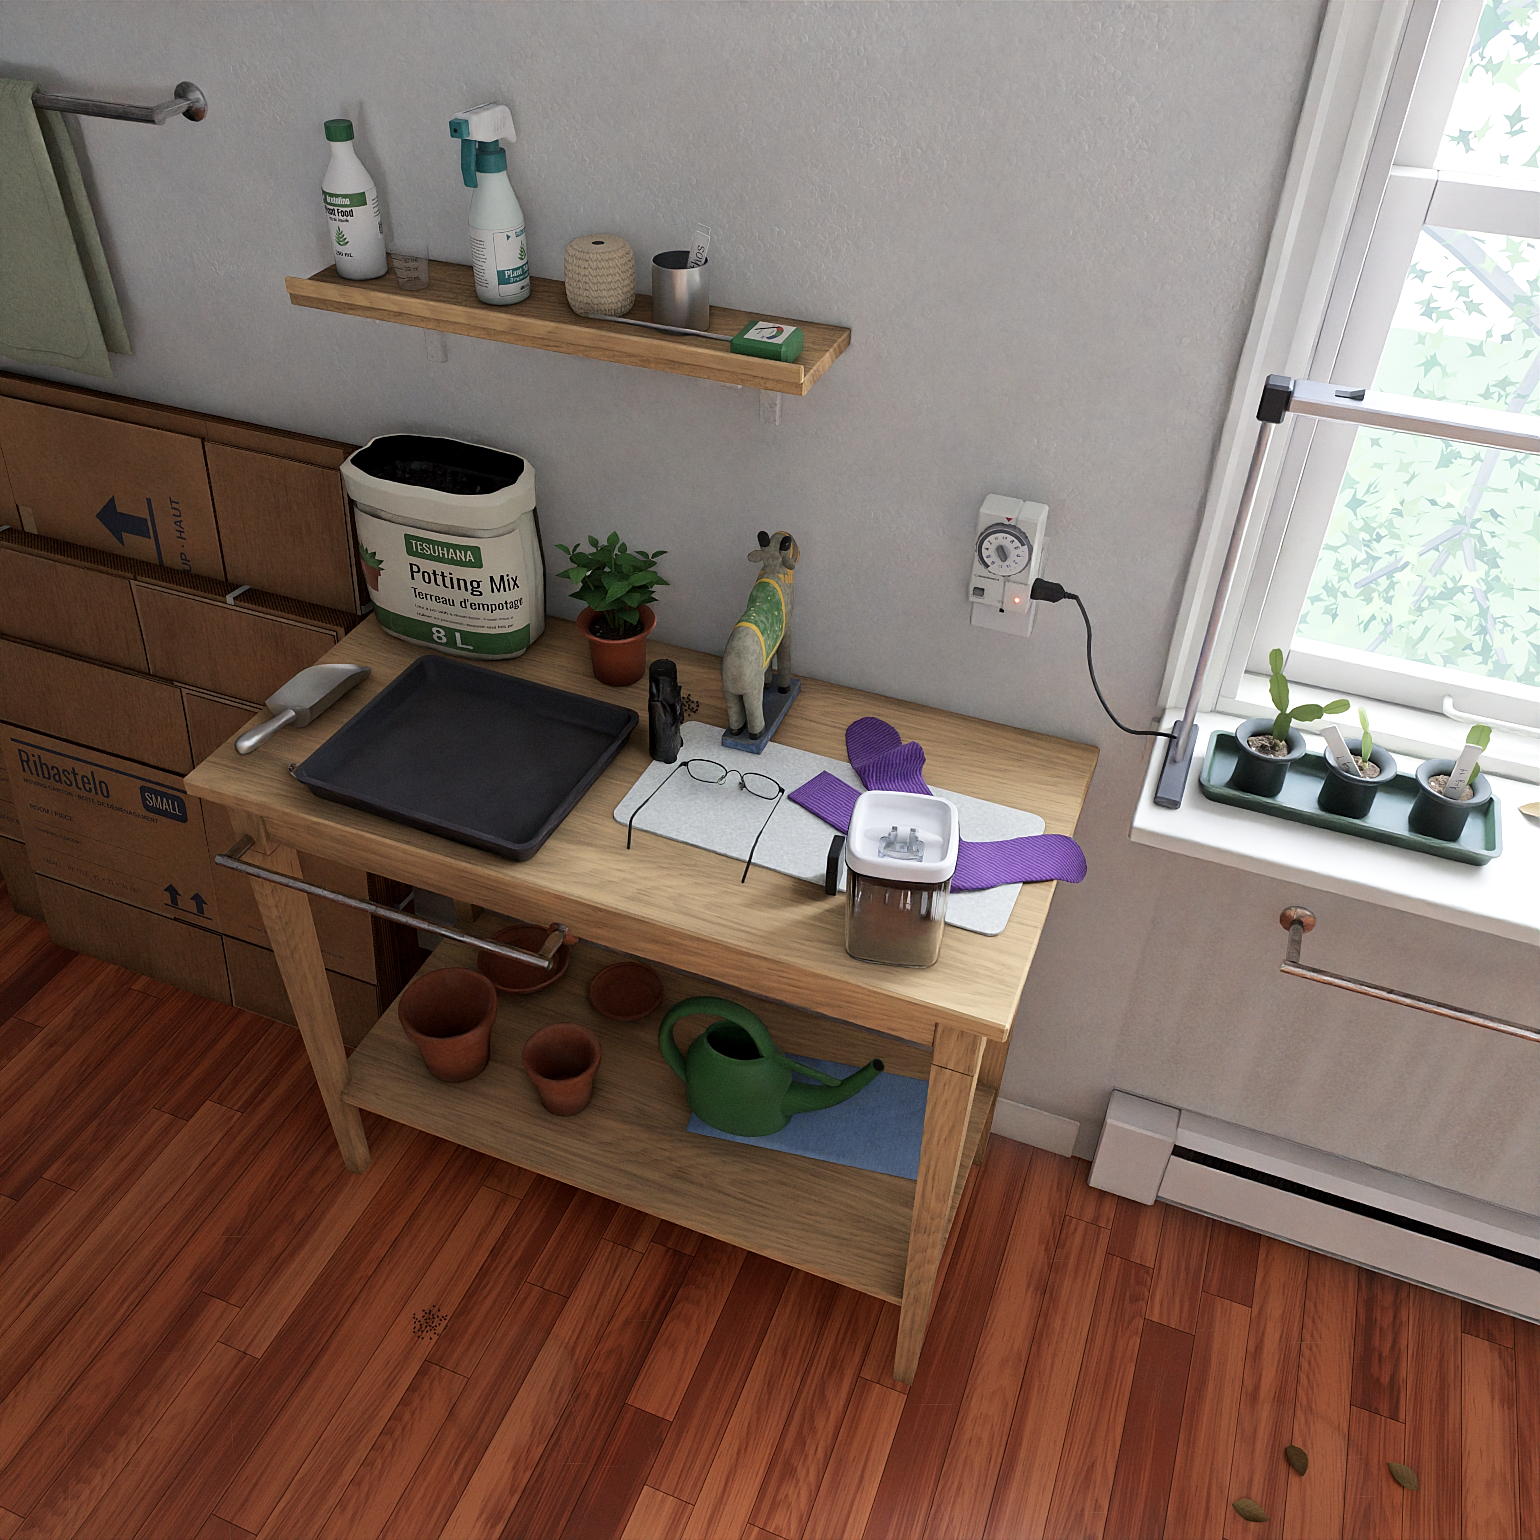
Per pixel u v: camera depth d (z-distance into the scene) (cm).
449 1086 199.8
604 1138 193.3
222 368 184.8
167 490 194.1
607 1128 194.6
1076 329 139.3
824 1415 183.6
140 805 220.5
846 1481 177.0
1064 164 130.5
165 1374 186.6
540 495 177.5
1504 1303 190.4
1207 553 146.4
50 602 207.8
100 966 243.3
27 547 204.8
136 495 196.8
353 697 172.1
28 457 200.9
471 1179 210.9
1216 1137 196.1
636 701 172.3
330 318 173.2
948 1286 198.3
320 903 215.6
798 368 136.2
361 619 192.5
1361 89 116.9
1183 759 149.8
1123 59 123.4
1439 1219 187.4
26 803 231.1
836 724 169.3
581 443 170.3
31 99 160.5
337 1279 197.7
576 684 174.9
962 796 158.4
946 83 130.1
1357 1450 181.1
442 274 158.3
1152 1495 176.3
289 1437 180.3
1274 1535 172.8
